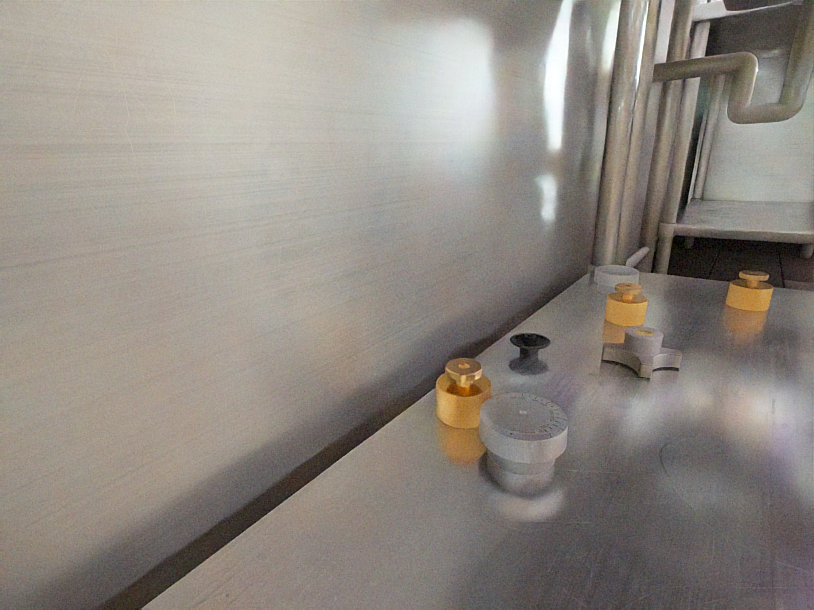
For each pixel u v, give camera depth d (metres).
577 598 0.212
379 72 0.329
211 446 0.272
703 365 0.428
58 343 0.200
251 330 0.280
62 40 0.182
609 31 0.733
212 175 0.242
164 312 0.235
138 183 0.214
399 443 0.331
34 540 0.206
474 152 0.458
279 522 0.263
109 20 0.193
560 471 0.295
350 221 0.333
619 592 0.214
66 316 0.200
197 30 0.222
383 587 0.221
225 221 0.253
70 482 0.214
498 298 0.572
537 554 0.235
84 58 0.188
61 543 0.215
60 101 0.185
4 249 0.179
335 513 0.268
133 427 0.233
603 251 0.755
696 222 1.372
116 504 0.233
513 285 0.604
